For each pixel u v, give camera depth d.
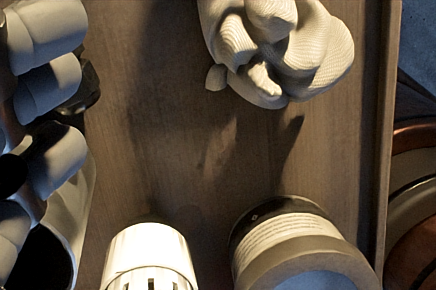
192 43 0.238
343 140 0.279
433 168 0.681
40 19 0.066
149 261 0.226
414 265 0.632
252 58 0.220
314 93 0.226
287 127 0.269
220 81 0.239
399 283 0.653
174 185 0.276
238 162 0.275
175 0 0.227
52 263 0.227
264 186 0.286
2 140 0.076
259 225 0.269
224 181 0.280
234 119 0.262
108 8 0.224
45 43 0.067
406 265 0.645
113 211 0.278
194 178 0.276
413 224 0.662
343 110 0.270
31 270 0.226
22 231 0.083
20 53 0.065
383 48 0.250
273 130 0.269
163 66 0.241
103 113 0.248
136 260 0.227
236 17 0.211
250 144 0.271
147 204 0.279
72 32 0.071
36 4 0.066
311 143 0.277
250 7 0.208
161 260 0.228
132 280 0.219
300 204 0.280
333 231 0.264
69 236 0.185
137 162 0.265
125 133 0.256
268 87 0.213
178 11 0.230
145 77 0.243
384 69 0.253
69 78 0.085
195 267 0.308
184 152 0.267
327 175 0.290
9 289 0.214
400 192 0.666
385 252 0.680
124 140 0.258
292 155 0.279
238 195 0.286
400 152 0.735
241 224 0.283
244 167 0.278
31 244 0.244
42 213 0.092
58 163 0.090
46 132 0.093
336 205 0.302
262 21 0.205
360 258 0.239
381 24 0.249
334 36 0.225
